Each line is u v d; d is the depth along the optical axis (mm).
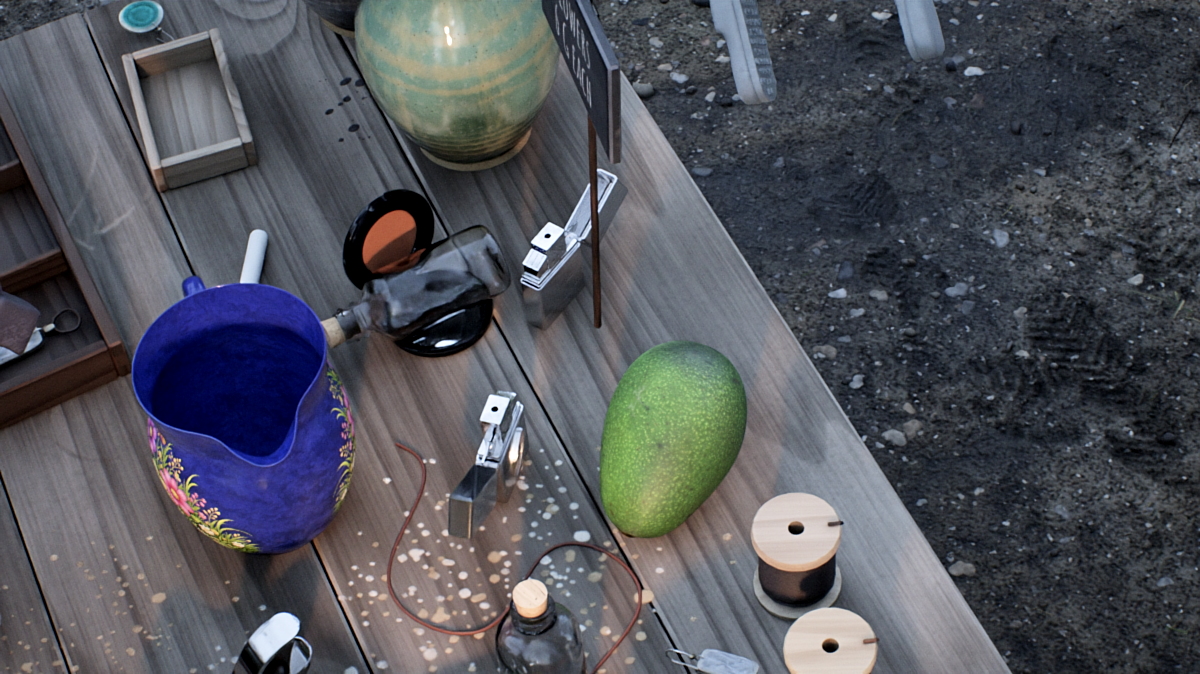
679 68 2480
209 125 1402
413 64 1283
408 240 1303
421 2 1268
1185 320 2227
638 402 1174
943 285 2275
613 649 1163
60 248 1325
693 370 1177
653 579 1188
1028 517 2104
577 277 1296
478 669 1163
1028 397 2186
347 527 1221
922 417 2181
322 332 1144
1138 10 2488
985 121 2404
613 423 1182
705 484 1176
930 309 2258
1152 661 2002
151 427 1153
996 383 2198
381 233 1286
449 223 1345
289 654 1150
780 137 2409
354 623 1185
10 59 1458
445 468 1240
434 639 1175
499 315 1301
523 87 1304
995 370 2208
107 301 1328
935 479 2137
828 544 1134
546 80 1322
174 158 1363
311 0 1404
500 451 1196
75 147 1405
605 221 1297
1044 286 2265
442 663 1166
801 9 2522
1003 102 2418
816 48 2485
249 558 1213
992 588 2061
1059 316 2242
